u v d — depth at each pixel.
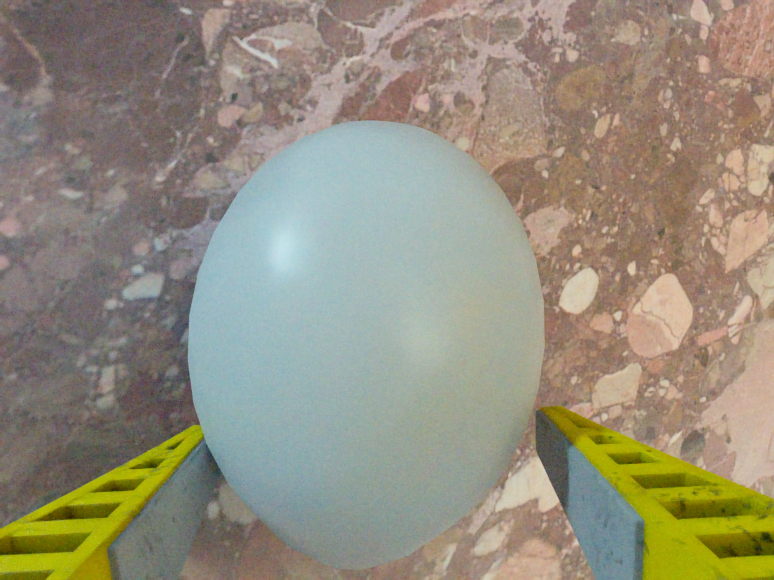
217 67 0.136
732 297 0.196
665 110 0.186
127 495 0.083
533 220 0.167
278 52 0.141
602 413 0.175
